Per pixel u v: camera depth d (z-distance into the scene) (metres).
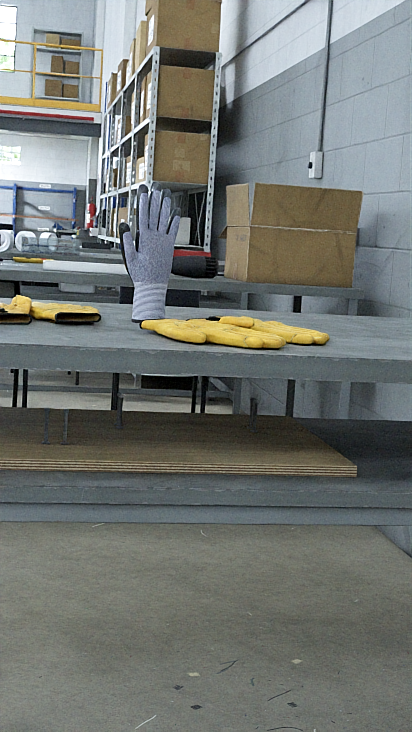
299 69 4.961
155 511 1.456
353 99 4.112
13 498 1.412
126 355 1.398
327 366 1.451
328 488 1.505
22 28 21.795
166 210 1.783
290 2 5.189
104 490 1.433
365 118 3.955
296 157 4.951
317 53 4.659
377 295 3.742
